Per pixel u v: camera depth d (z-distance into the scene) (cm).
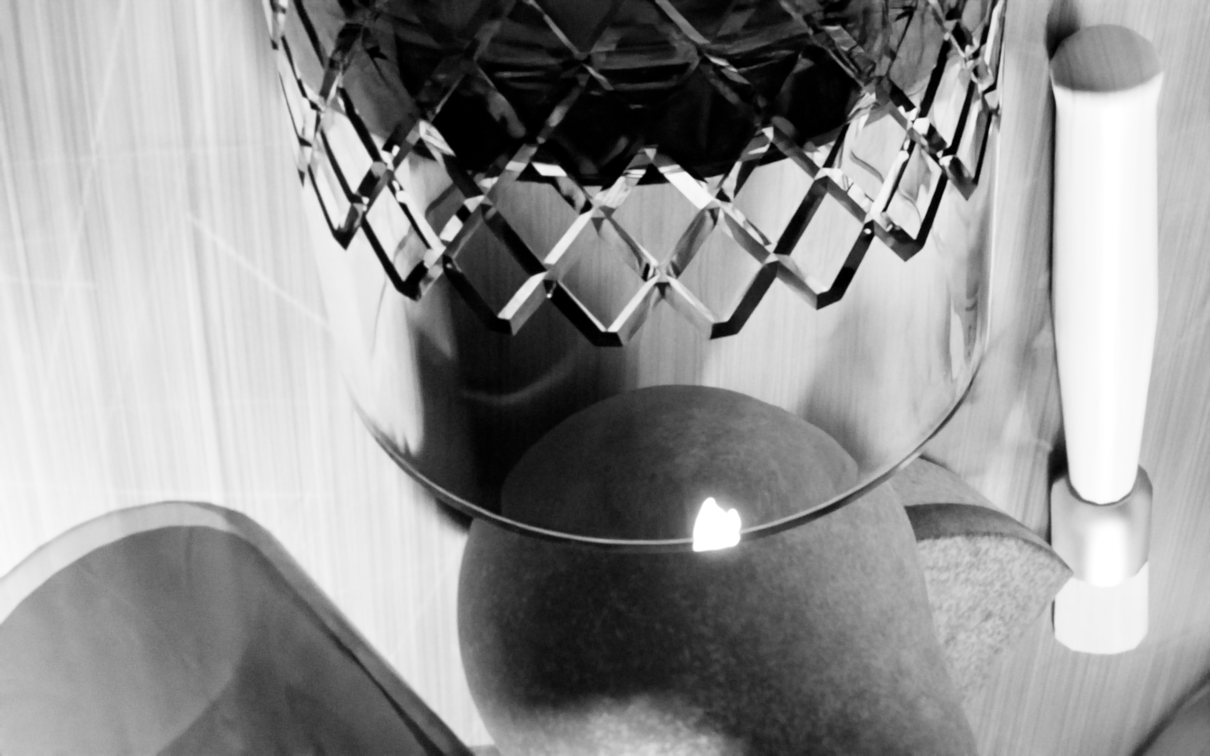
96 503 29.9
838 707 31.1
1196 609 59.2
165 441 30.3
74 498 29.5
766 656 31.1
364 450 33.2
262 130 28.9
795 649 31.2
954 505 42.4
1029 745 55.9
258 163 29.2
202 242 29.1
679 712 31.0
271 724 34.7
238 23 27.8
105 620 31.0
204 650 32.8
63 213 27.2
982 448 46.5
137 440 29.9
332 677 35.2
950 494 43.0
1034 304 45.1
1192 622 59.4
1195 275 49.5
